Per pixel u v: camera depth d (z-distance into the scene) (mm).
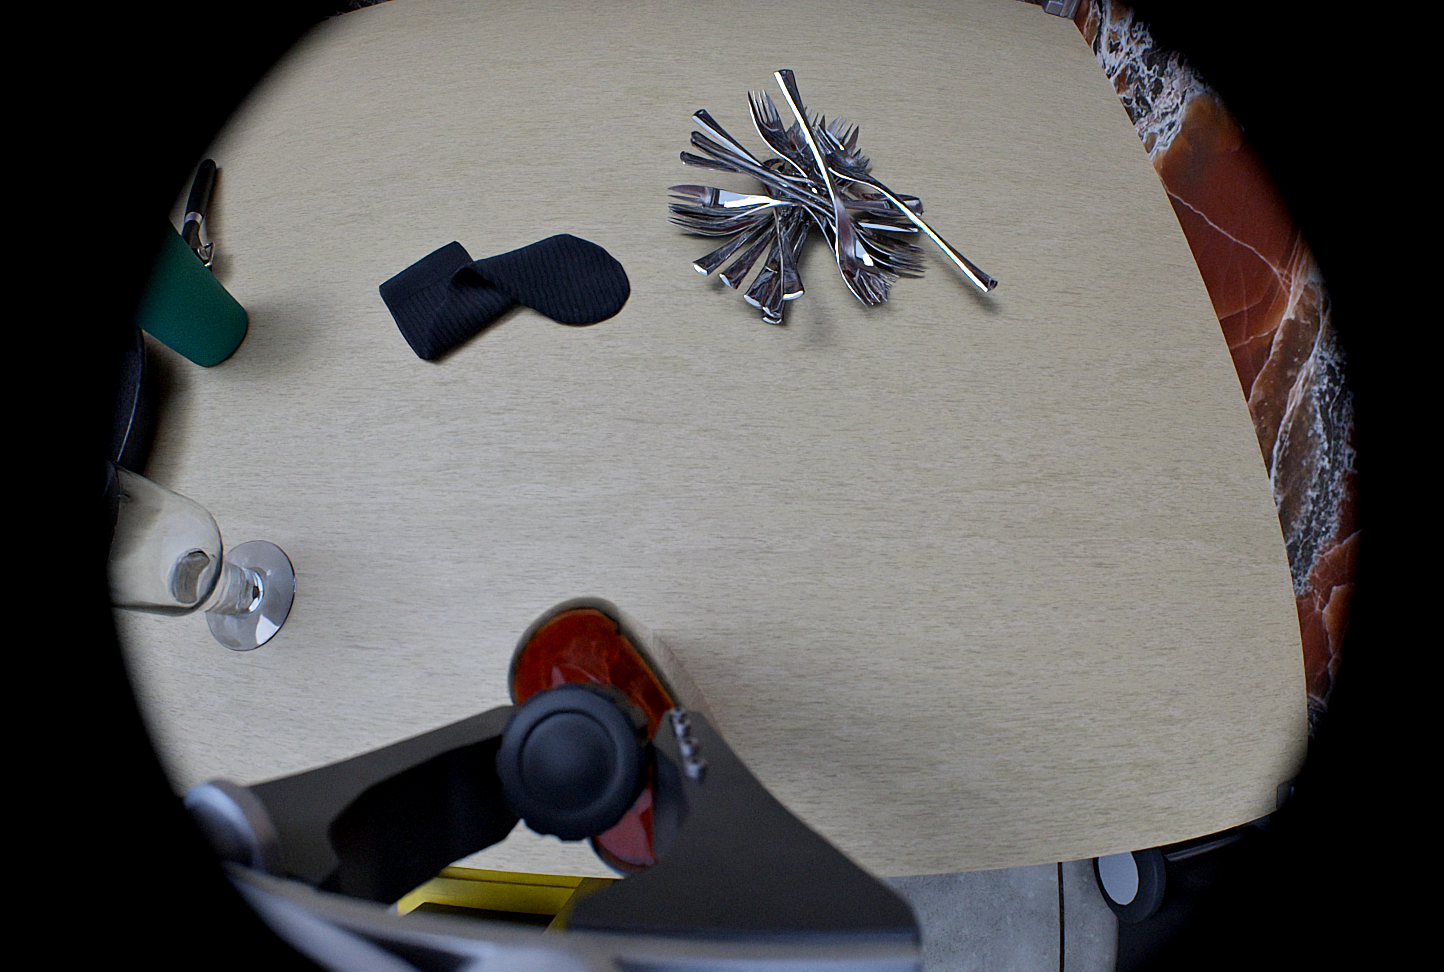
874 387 380
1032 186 449
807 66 492
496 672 315
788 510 350
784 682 317
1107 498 358
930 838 291
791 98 384
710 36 506
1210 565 344
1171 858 887
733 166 371
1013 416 375
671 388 376
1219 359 398
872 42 510
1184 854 889
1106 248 429
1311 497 325
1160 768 302
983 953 933
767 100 410
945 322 399
